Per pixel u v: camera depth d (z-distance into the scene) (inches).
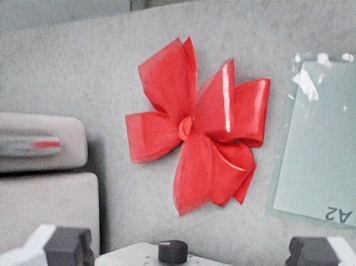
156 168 11.49
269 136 9.19
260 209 9.87
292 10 8.13
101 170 12.90
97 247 12.54
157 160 11.38
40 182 10.04
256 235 10.15
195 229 11.28
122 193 12.62
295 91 8.56
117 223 13.17
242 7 8.71
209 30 9.32
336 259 3.71
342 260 3.70
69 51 12.22
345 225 8.74
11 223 9.54
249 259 10.49
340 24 7.69
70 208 11.10
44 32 12.64
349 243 8.80
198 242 11.35
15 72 14.09
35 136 9.21
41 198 10.13
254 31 8.71
